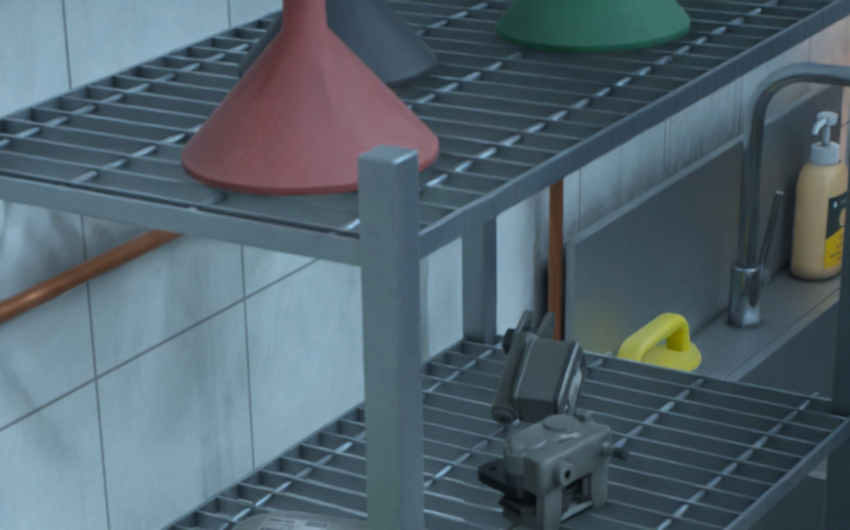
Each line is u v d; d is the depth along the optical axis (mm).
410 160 1175
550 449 1672
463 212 1237
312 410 1978
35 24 1565
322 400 1987
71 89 1531
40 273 1631
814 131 2563
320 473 1827
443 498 1756
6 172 1366
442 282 2114
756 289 2501
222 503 1784
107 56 1637
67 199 1324
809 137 2662
